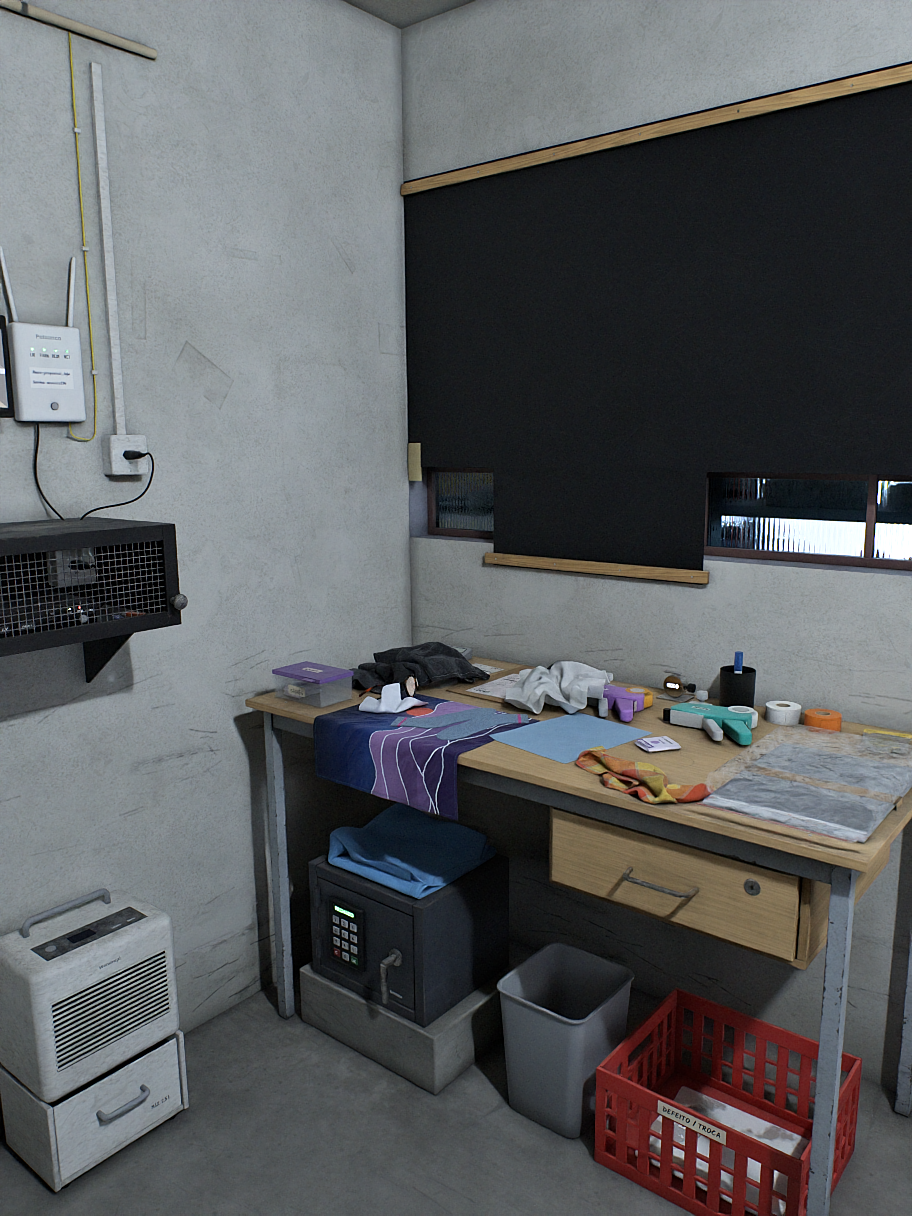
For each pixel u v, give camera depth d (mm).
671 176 2117
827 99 1877
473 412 2569
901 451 1898
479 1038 2218
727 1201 1787
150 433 2078
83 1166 1858
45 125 1821
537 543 2502
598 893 1709
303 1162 1911
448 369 2603
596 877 1706
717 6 1999
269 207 2263
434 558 2744
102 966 1838
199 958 2344
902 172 1821
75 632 1657
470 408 2574
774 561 2178
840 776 1671
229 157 2159
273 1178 1869
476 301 2509
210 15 2078
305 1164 1905
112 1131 1903
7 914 1936
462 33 2416
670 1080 2138
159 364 2076
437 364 2625
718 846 1540
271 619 2410
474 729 1983
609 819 1669
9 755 1904
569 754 1830
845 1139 1852
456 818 1851
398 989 2149
